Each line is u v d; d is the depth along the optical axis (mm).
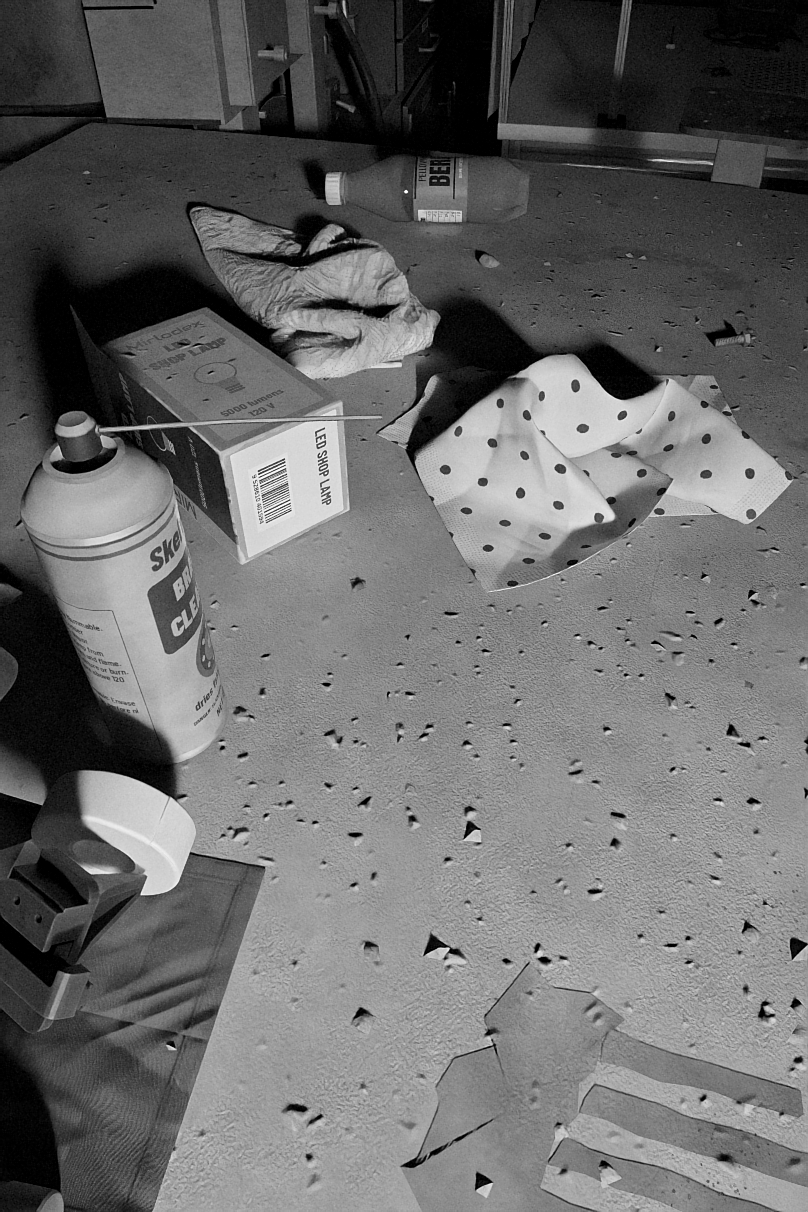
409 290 855
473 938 395
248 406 545
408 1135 337
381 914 403
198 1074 354
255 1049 361
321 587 558
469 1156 331
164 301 846
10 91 1280
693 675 503
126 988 378
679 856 422
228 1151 333
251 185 1069
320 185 1065
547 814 440
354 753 468
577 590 554
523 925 399
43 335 802
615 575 563
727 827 433
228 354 592
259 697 495
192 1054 359
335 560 576
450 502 616
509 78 1727
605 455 623
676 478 607
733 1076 350
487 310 823
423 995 377
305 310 743
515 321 807
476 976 382
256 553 575
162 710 432
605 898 408
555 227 965
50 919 286
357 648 521
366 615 540
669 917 400
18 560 580
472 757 465
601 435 609
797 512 607
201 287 866
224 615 541
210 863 421
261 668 511
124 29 1160
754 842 427
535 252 917
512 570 563
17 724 483
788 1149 330
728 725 478
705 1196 320
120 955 389
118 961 387
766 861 419
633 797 446
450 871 419
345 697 495
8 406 716
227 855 425
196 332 614
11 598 545
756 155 1080
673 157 1793
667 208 1006
